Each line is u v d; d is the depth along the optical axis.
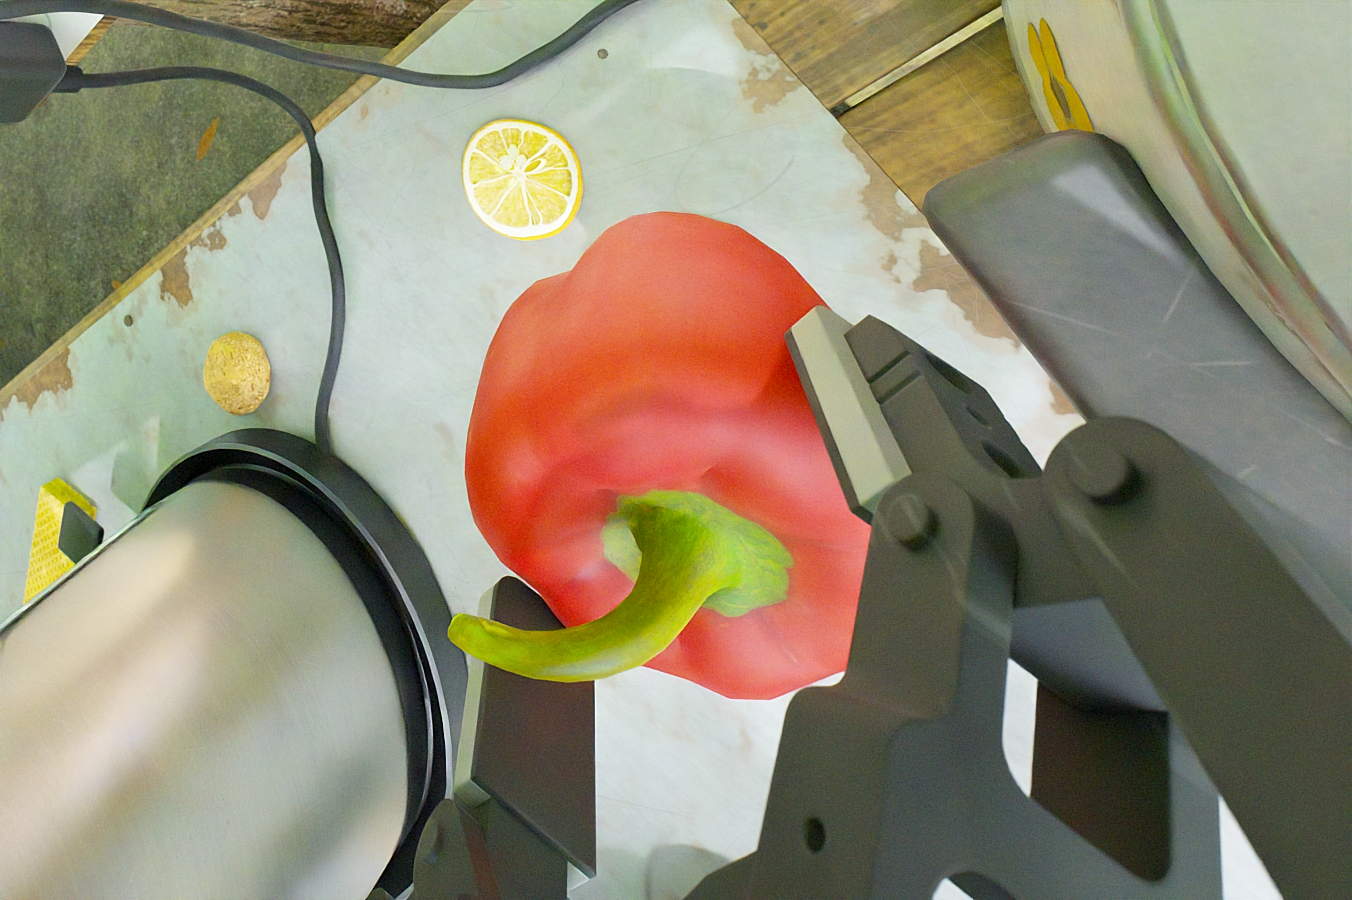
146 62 1.604
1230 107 0.087
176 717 0.239
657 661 0.143
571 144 0.295
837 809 0.065
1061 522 0.068
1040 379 0.215
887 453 0.091
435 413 0.322
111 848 0.209
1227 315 0.115
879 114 0.240
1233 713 0.052
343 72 1.312
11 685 0.241
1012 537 0.075
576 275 0.155
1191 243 0.118
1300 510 0.109
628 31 0.285
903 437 0.094
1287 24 0.083
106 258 1.643
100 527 0.384
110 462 0.437
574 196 0.290
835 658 0.127
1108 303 0.122
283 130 1.381
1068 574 0.070
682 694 0.262
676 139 0.273
